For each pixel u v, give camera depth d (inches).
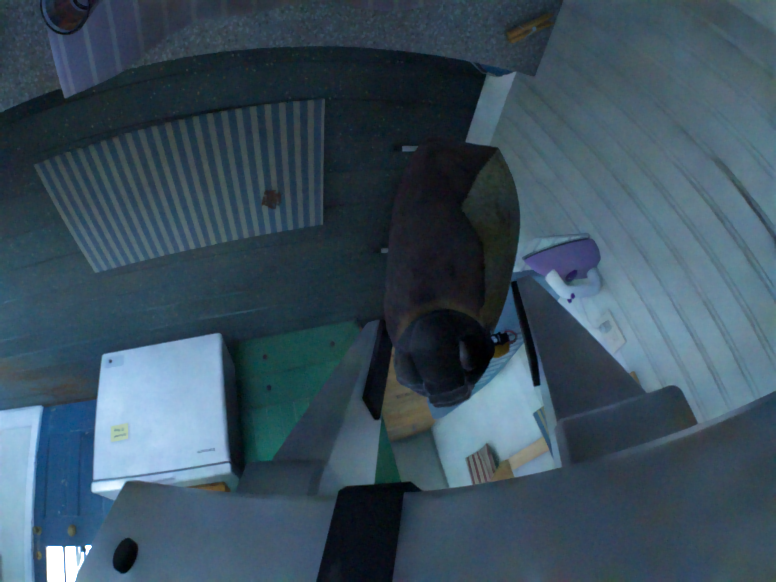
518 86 46.18
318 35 11.59
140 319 67.12
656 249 29.98
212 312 74.89
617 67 29.43
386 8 11.44
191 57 35.13
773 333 17.92
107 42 8.21
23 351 56.53
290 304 82.93
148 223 50.69
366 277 84.99
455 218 3.14
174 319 71.64
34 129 29.66
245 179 52.81
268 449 72.52
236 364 81.71
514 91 47.30
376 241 76.29
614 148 32.90
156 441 61.49
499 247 3.30
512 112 48.92
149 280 60.31
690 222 25.43
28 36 6.24
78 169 37.52
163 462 59.67
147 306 65.18
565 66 36.66
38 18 6.08
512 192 3.53
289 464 2.68
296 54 40.65
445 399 3.47
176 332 75.26
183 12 8.86
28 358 58.90
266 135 48.33
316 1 10.45
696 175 23.79
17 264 41.75
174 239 55.62
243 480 2.73
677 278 27.85
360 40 12.29
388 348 4.47
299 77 43.46
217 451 64.08
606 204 35.76
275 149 50.80
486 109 54.36
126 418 61.95
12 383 61.86
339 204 64.75
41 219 39.36
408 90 50.60
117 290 58.33
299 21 10.89
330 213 65.70
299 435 3.18
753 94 16.07
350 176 60.56
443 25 12.63
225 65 37.99
